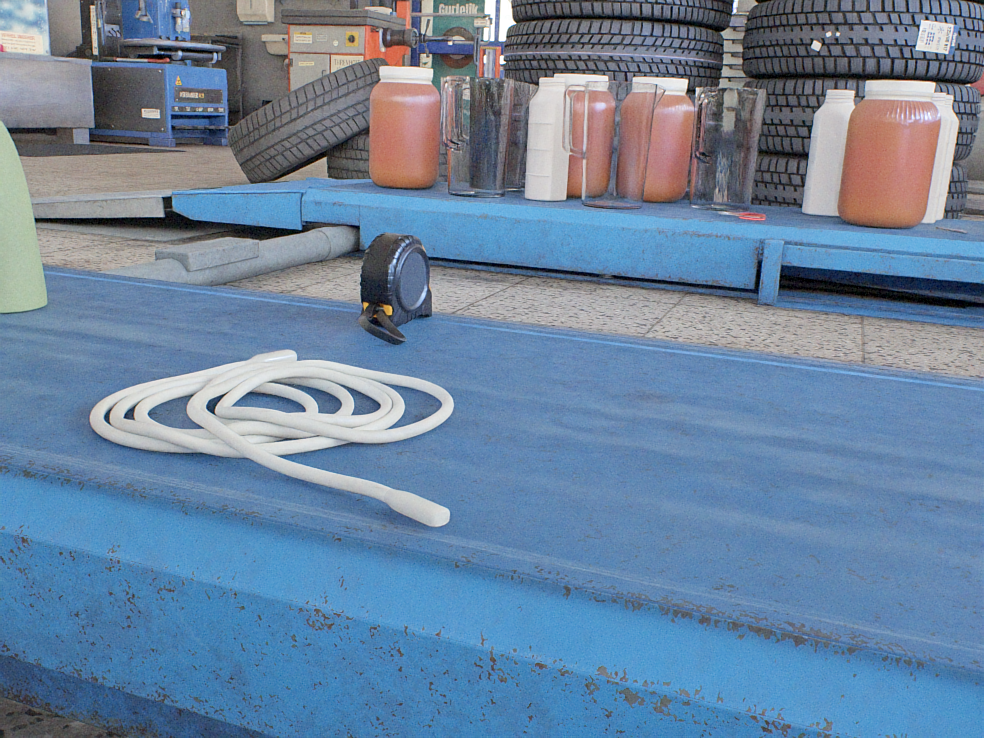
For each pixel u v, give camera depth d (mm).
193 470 453
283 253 1712
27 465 450
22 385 572
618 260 1758
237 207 2024
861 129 1673
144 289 872
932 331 1509
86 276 921
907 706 313
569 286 1760
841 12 2610
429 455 487
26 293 754
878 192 1669
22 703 490
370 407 560
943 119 1754
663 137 1956
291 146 3236
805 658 328
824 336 1437
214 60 6222
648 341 758
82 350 656
